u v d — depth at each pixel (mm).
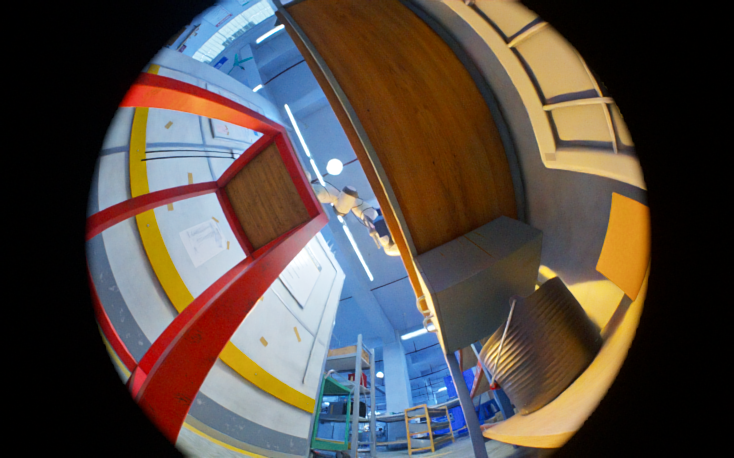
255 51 1551
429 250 592
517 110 309
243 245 530
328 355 1947
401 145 499
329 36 293
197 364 53
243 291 145
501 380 186
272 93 2357
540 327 158
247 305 142
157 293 240
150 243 248
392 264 3923
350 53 346
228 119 194
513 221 461
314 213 488
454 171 524
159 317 208
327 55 346
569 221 285
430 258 543
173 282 338
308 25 239
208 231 638
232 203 505
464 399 312
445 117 449
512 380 154
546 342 129
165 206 355
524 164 441
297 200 508
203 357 63
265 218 529
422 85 403
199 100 92
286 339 903
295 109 2321
